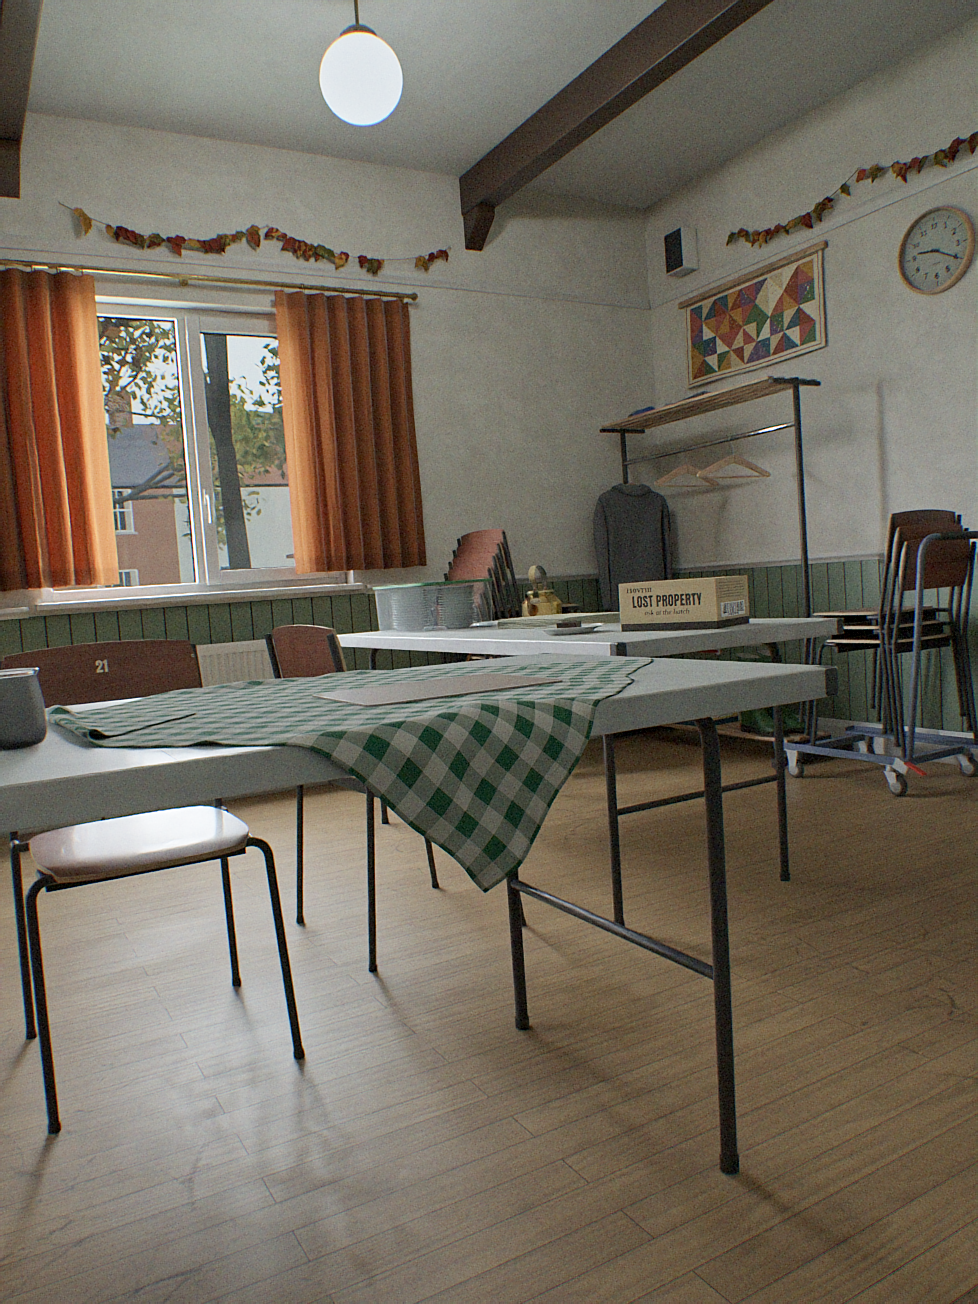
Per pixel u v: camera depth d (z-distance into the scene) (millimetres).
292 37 3500
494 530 4402
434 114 4171
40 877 1648
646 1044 1799
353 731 998
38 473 3893
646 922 2445
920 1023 1793
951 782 3706
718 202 4918
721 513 5134
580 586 5280
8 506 3792
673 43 3406
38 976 1624
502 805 1060
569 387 5214
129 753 982
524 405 5078
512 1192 1379
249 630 4387
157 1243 1310
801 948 2200
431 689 1379
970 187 3720
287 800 4263
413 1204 1366
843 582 4464
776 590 4836
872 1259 1182
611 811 2380
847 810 3406
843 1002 1908
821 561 4556
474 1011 1996
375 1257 1258
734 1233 1254
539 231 5092
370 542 4604
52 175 3920
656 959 2202
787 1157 1412
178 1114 1655
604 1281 1184
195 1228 1339
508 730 1065
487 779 1050
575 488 5253
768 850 2993
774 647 2634
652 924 2428
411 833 3527
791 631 2443
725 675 1330
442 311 4825
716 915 1357
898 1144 1420
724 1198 1329
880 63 3944
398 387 4638
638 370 5442
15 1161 1532
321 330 4421
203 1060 1852
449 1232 1299
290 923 2624
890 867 2733
